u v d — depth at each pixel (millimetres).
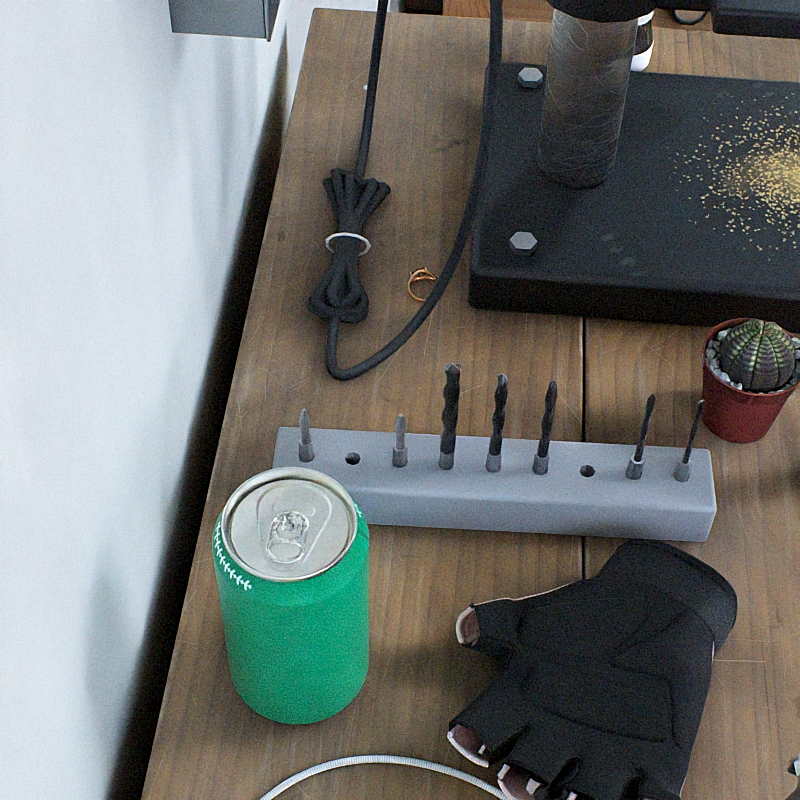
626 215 835
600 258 811
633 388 793
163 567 744
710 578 677
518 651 650
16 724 505
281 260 856
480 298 820
